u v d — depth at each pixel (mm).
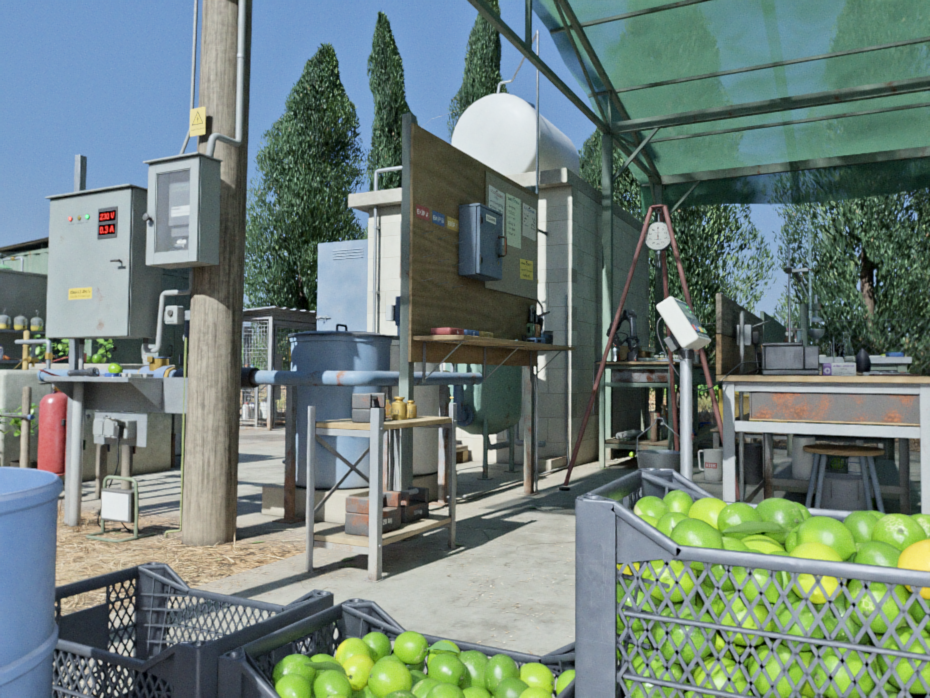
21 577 881
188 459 3266
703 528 887
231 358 3312
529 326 4433
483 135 7188
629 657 902
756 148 7728
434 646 1330
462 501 4432
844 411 2587
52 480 1027
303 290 14742
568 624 2255
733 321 3021
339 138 15062
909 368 10126
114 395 3589
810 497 3323
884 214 9663
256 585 2642
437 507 4225
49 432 3662
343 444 3866
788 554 910
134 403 3525
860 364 3118
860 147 7481
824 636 875
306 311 10262
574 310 6211
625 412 7555
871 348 9570
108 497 3393
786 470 4423
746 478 5250
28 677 895
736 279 10885
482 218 3821
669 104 7075
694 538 880
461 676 1242
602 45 6300
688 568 876
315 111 14713
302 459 3905
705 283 10624
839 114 6992
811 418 2632
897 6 5505
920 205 9783
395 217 6950
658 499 1133
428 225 3580
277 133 15412
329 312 7482
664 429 6341
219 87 3324
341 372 3669
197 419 3255
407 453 3422
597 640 913
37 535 911
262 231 14364
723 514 1029
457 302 3833
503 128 7095
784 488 3988
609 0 5740
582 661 920
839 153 7646
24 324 9044
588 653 917
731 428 2738
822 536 883
